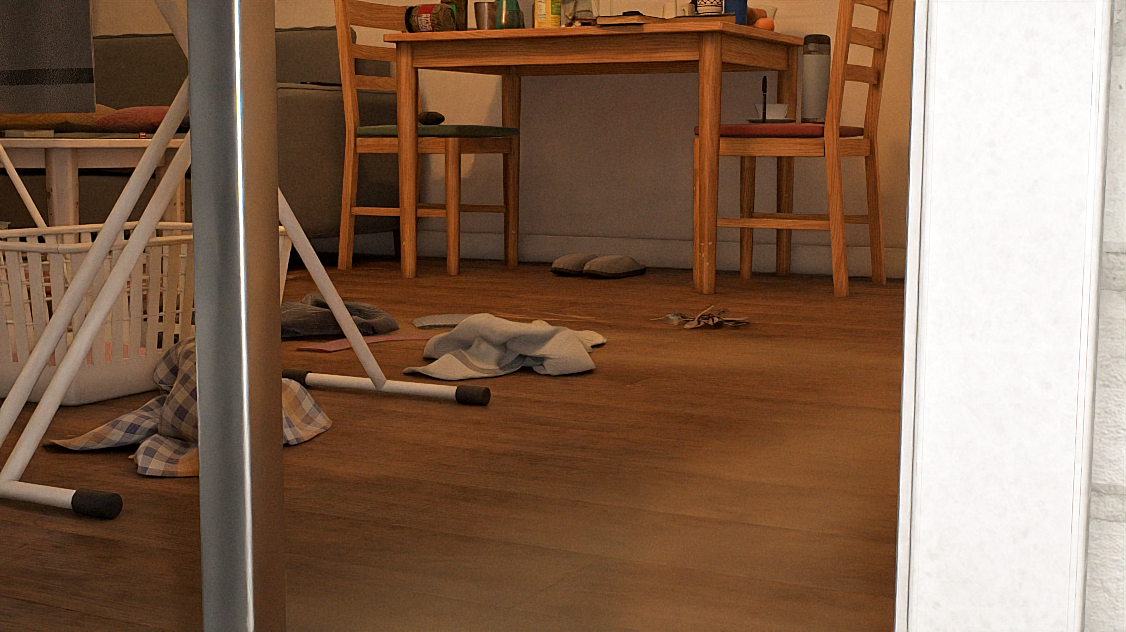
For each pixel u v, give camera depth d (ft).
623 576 4.648
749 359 9.333
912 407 1.613
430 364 8.559
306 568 4.723
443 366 8.514
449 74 17.174
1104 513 1.549
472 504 5.566
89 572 4.670
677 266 16.028
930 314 1.547
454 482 5.924
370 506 5.529
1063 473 1.501
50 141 10.375
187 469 6.023
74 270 7.372
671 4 14.508
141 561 4.794
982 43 1.494
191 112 1.839
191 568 4.718
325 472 6.095
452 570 4.707
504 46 14.099
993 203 1.505
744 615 4.268
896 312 11.965
